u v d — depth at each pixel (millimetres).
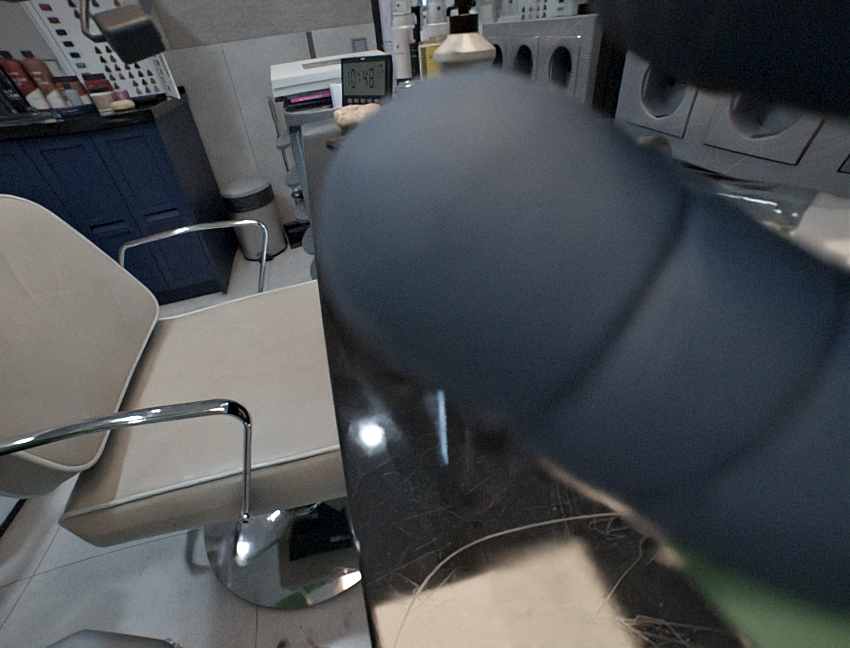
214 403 449
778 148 191
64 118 1488
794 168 188
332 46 1980
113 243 1727
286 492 600
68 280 681
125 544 1029
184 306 1978
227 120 2066
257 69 1960
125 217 1670
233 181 2177
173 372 771
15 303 578
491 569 129
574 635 112
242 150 2177
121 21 201
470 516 145
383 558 136
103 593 938
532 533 137
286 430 627
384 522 146
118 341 724
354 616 856
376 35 2002
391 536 142
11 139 1434
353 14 1924
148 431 655
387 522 146
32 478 511
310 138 675
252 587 906
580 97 327
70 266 700
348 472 165
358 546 140
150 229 1731
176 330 889
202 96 1969
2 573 1009
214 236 2000
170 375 765
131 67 1799
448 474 160
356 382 205
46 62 1758
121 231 1700
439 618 119
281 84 971
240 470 579
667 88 261
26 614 927
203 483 576
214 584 932
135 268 1821
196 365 780
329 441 607
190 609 892
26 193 1532
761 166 201
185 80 1910
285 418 645
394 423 183
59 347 601
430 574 130
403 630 117
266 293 969
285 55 1954
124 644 638
